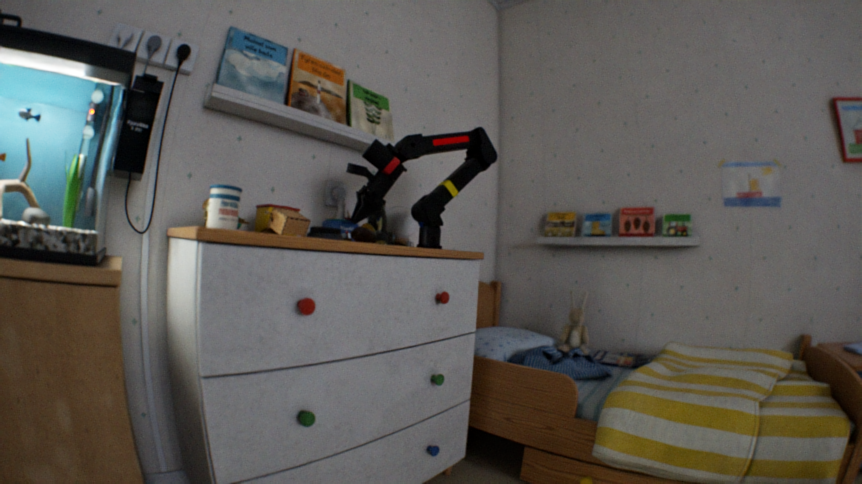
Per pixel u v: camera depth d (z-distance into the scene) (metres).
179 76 0.753
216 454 0.456
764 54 1.059
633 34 1.525
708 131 1.277
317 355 0.639
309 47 1.078
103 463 0.319
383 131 1.281
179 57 0.702
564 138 1.774
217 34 0.823
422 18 1.530
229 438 0.480
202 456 0.484
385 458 0.759
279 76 0.962
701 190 1.296
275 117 0.926
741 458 0.509
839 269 0.811
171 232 0.672
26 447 0.213
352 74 1.227
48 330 0.294
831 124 0.845
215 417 0.468
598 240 1.519
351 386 0.698
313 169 1.114
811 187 0.931
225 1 0.824
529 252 1.853
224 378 0.491
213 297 0.490
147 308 0.699
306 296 0.628
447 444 0.951
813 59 0.875
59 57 0.296
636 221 1.460
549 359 1.207
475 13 1.901
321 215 1.139
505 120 2.027
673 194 1.384
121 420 0.366
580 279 1.652
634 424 0.721
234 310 0.517
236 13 0.860
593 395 0.957
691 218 1.302
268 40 0.949
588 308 1.606
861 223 0.741
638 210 1.472
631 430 0.717
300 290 0.618
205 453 0.462
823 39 0.815
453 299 0.974
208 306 0.483
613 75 1.603
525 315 1.826
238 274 0.527
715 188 1.251
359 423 0.707
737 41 1.149
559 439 0.891
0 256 0.242
